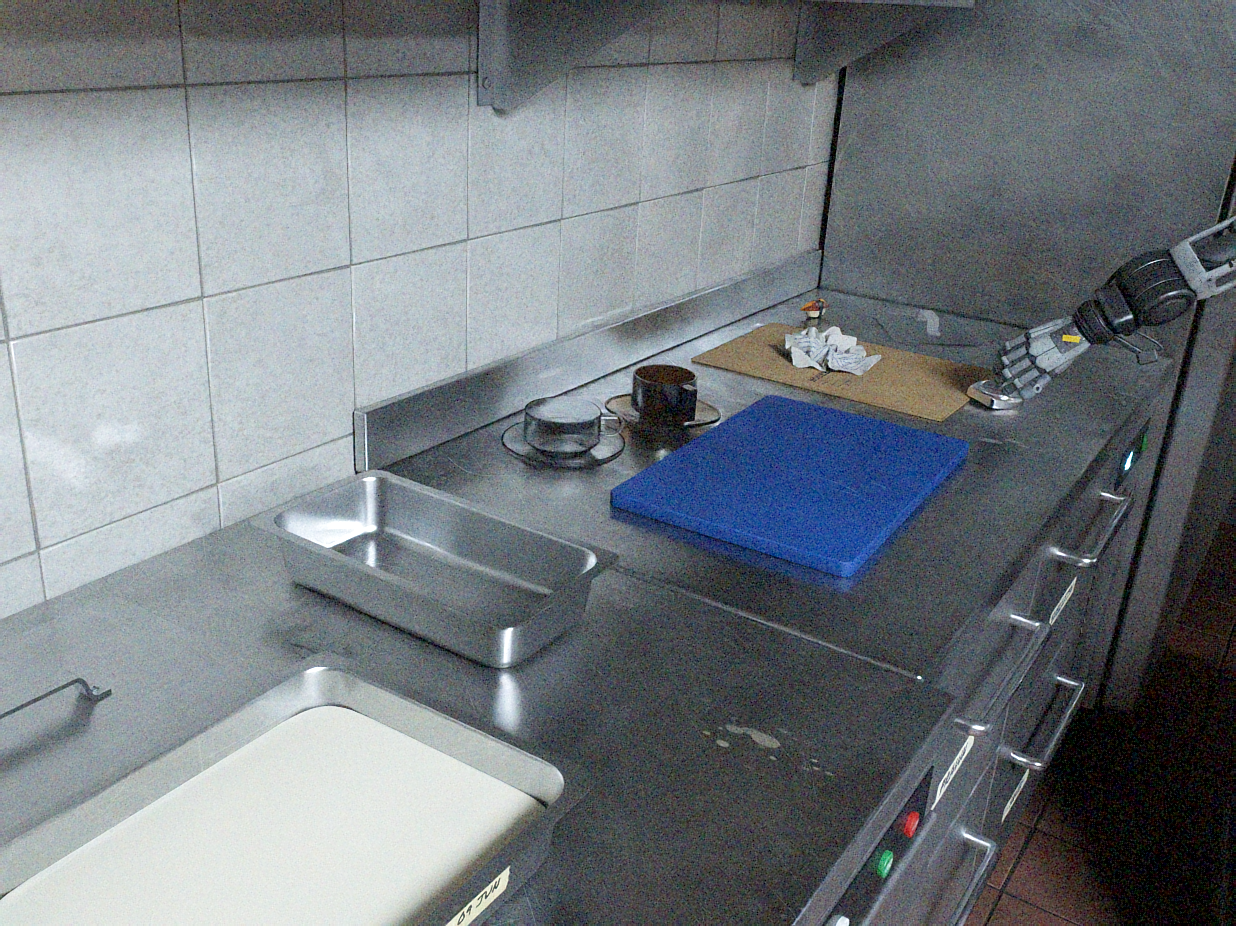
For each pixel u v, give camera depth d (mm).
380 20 1261
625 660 1050
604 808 861
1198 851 2164
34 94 968
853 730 970
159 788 791
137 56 1035
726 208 2036
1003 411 1746
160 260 1109
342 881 731
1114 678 2307
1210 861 2058
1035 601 1527
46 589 1098
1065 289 2144
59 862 732
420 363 1462
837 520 1310
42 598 1096
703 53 1839
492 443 1514
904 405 1732
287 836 766
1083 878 2081
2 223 972
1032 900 2022
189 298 1147
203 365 1182
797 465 1455
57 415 1060
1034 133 2095
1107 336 1613
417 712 861
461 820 790
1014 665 1294
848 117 2277
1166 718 2565
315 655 911
